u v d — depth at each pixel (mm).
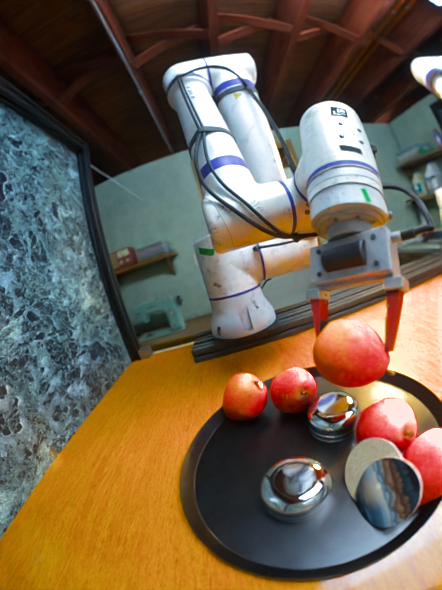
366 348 169
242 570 84
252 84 493
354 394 293
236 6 482
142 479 226
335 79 961
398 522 71
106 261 682
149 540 124
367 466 142
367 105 1471
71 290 512
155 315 1818
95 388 485
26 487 151
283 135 1642
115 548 102
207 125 371
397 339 383
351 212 199
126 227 1716
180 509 173
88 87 777
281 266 596
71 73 564
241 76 467
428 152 1153
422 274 595
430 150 1125
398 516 76
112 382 570
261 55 915
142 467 251
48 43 313
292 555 91
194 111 362
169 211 1711
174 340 1374
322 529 112
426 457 95
